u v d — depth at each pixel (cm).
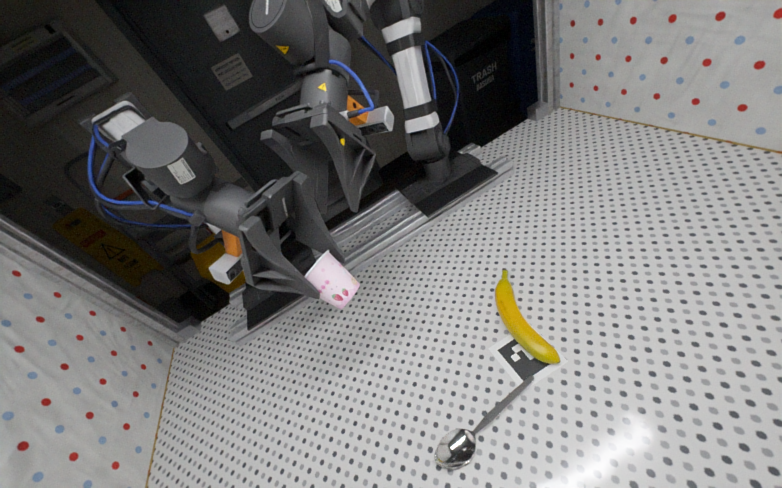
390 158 271.1
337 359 58.2
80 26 159.1
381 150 263.7
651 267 47.1
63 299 61.3
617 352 41.3
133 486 53.6
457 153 82.3
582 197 61.6
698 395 35.4
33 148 175.2
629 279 47.2
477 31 181.6
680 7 52.3
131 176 36.0
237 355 69.5
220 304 250.3
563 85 81.3
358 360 56.2
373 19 57.3
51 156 180.0
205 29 190.4
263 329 70.7
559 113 84.6
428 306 58.3
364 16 38.0
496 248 61.3
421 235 72.7
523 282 53.9
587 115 79.1
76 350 58.0
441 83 205.1
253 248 32.2
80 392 54.5
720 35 49.9
